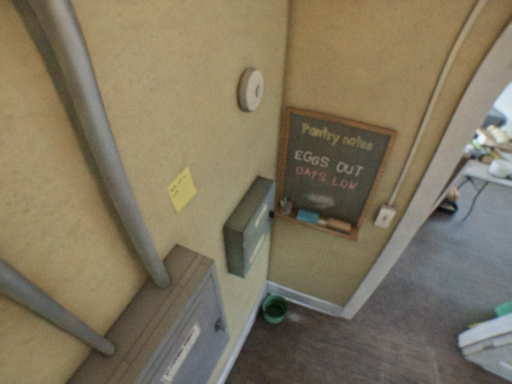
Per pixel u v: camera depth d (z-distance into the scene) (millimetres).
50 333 290
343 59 842
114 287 402
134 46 305
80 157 284
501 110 4145
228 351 1496
